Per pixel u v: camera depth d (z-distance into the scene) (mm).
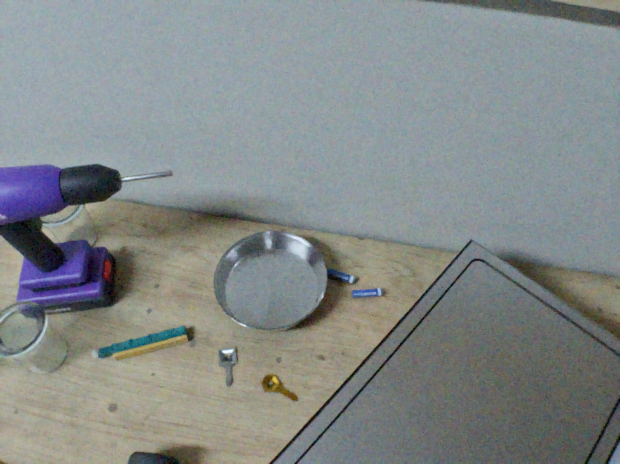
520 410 446
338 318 633
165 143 631
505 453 422
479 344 487
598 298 648
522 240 654
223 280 644
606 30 396
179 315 635
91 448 533
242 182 668
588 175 535
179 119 590
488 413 444
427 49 449
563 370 468
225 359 597
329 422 439
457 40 435
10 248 699
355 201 655
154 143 636
